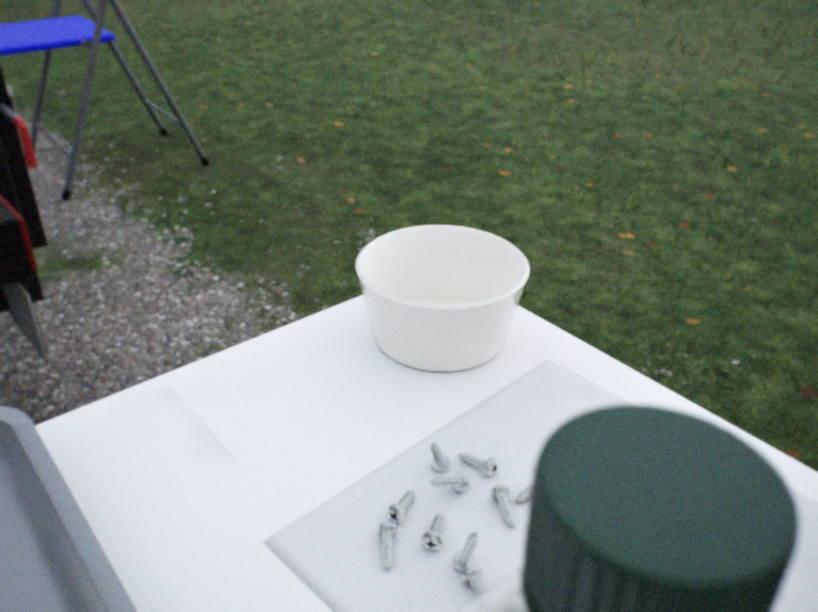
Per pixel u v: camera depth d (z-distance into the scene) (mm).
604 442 109
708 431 112
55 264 2084
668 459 107
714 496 101
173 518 350
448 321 414
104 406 416
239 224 2301
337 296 1955
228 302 1926
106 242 2195
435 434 399
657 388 434
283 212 2375
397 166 2667
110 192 2492
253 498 360
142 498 360
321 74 3633
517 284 428
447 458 376
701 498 101
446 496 362
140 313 1880
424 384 435
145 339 1785
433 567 327
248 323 1846
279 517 351
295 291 1974
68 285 1990
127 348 1754
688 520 97
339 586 319
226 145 2862
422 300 502
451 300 502
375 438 396
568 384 435
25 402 1588
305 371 444
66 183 2418
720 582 90
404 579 322
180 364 1704
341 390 430
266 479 371
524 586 115
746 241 2190
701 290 1977
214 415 411
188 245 2184
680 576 90
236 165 2698
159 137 2931
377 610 309
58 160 2723
